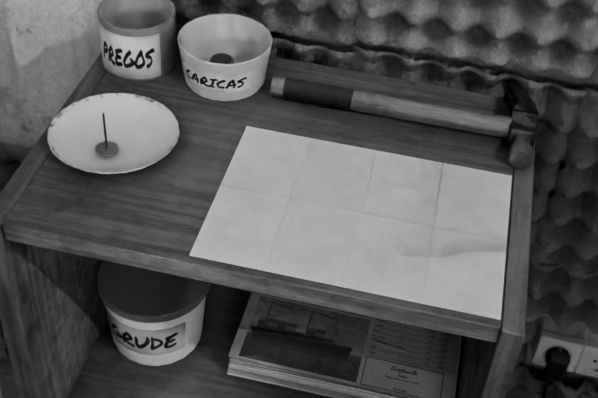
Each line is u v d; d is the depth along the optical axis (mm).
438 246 912
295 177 977
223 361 1241
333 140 1029
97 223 908
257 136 1025
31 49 1297
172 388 1204
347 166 996
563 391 1447
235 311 1308
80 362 1209
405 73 1157
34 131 1397
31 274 995
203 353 1249
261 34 1099
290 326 1245
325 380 1183
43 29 1270
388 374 1195
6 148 1436
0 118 1395
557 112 1141
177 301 1165
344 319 1260
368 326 1253
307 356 1209
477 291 870
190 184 959
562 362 1373
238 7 1163
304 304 1276
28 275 988
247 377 1215
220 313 1304
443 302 857
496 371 872
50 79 1325
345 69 1174
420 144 1033
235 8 1161
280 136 1027
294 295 872
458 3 1081
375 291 862
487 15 1084
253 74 1056
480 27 1112
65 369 1157
